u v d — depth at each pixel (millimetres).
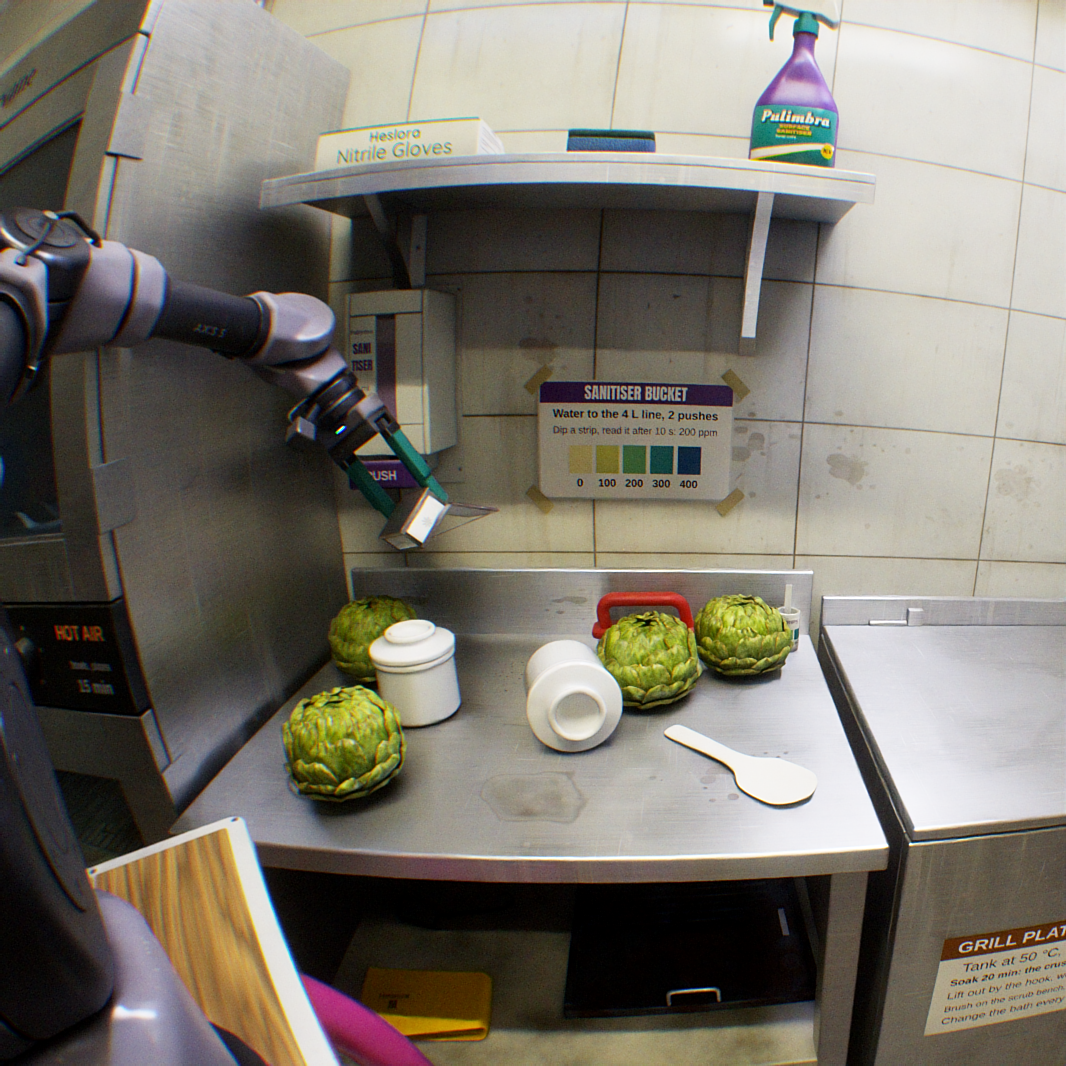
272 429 646
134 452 401
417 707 670
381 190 534
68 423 319
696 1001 781
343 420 596
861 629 1059
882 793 702
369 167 520
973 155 879
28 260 151
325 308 561
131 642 415
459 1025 661
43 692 374
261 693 643
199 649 523
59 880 78
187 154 364
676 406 917
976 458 1050
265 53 417
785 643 895
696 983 819
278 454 666
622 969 820
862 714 805
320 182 508
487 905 886
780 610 995
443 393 783
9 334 140
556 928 873
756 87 781
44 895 65
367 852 489
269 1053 199
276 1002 225
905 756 723
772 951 891
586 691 658
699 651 862
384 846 499
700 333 892
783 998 808
